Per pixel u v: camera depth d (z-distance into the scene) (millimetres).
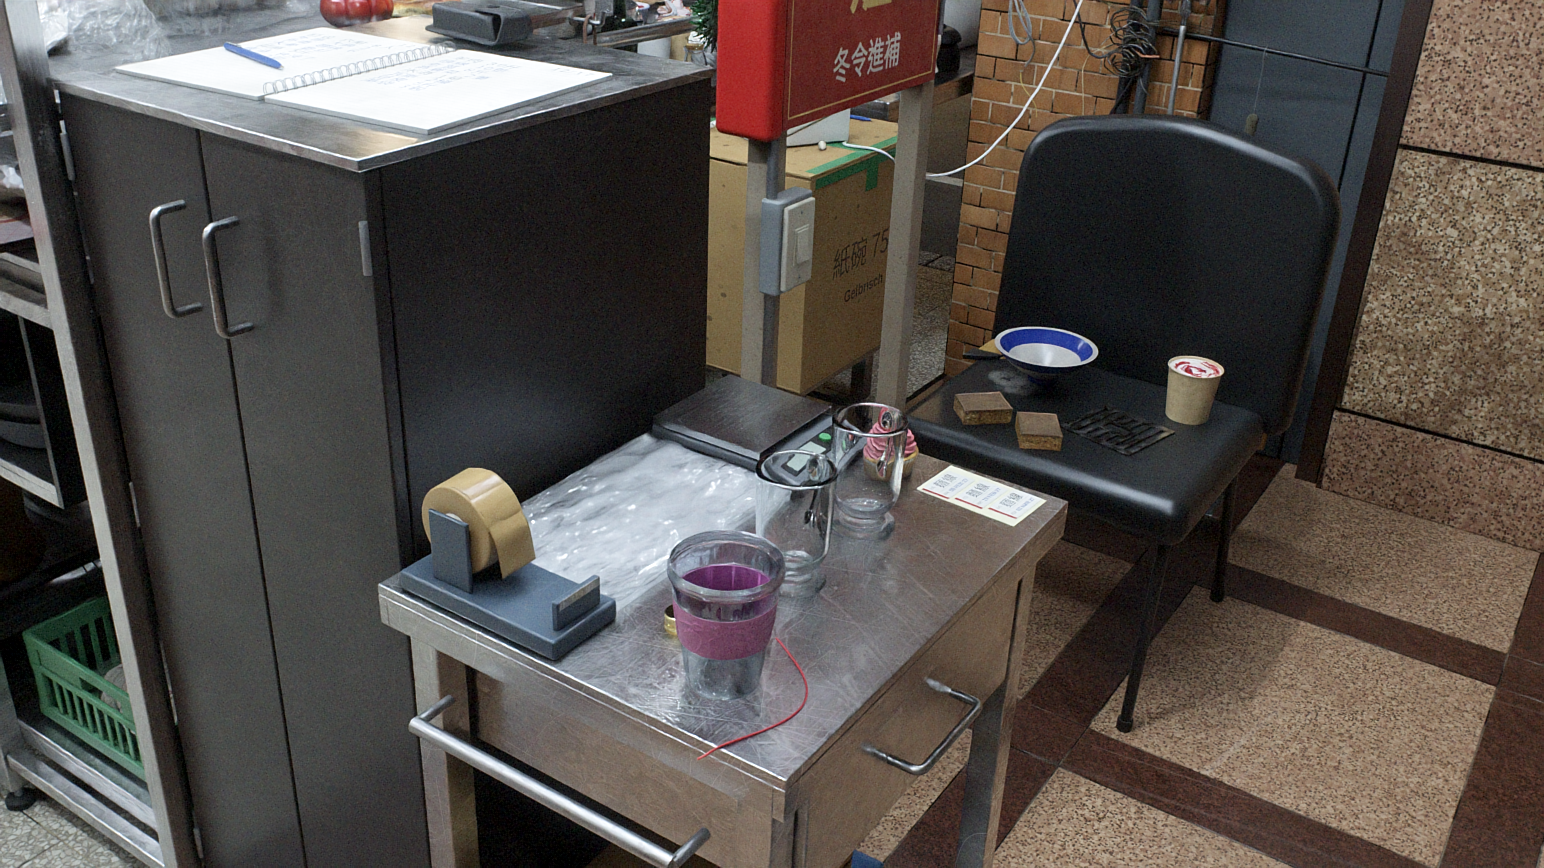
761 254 1901
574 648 1265
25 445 1857
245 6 1949
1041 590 2854
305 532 1468
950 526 1489
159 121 1356
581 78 1485
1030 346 2696
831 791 1227
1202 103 3179
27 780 2168
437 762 1431
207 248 1320
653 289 1618
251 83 1414
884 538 1462
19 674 2231
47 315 1565
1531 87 2758
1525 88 2764
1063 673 2598
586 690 1220
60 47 1670
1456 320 2991
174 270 1434
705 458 1610
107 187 1451
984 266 3632
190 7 1888
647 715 1184
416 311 1309
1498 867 2178
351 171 1219
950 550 1444
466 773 1457
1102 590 2862
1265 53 3106
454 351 1367
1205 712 2506
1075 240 2709
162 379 1524
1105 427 2471
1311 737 2453
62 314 1534
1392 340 3082
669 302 1653
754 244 1930
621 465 1587
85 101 1417
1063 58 3313
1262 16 3082
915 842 2182
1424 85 2865
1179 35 3086
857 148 2887
